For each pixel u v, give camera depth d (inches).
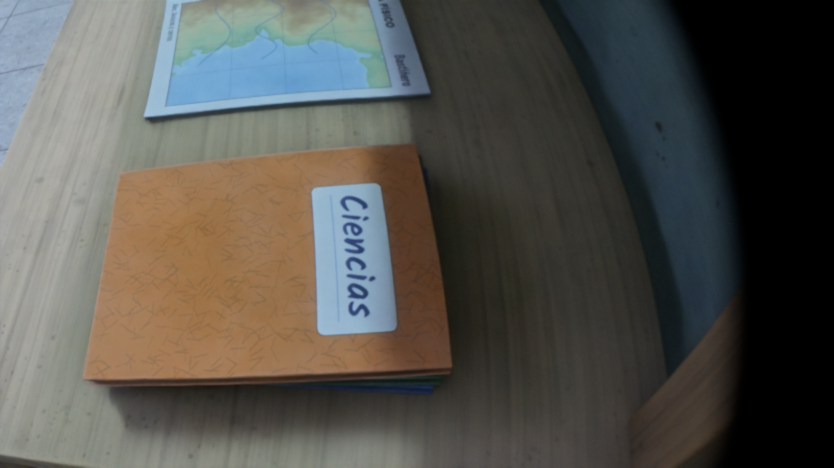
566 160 12.69
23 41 41.48
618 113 13.02
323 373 11.95
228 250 14.42
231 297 13.74
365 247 12.93
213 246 14.65
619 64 12.00
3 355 17.19
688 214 9.02
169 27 22.06
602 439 9.23
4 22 44.45
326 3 19.55
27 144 21.68
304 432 12.74
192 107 19.11
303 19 19.53
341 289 12.69
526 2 15.91
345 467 11.93
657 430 7.41
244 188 15.16
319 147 16.49
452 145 14.63
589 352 10.29
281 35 19.49
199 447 13.59
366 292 12.40
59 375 16.11
